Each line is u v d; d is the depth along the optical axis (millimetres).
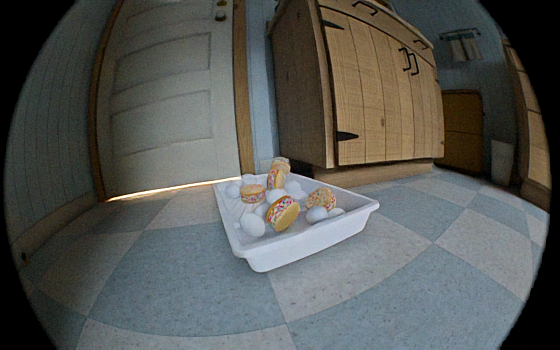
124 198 676
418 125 513
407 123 490
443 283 132
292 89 578
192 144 742
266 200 470
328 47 350
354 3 303
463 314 68
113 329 85
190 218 432
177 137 716
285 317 155
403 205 398
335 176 560
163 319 134
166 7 438
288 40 507
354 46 365
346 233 280
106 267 194
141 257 250
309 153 544
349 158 447
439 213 312
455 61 507
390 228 303
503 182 334
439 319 87
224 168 815
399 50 403
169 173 741
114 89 519
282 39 556
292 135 662
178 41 565
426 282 149
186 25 537
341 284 194
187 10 498
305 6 324
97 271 174
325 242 261
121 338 80
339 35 343
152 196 676
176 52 582
